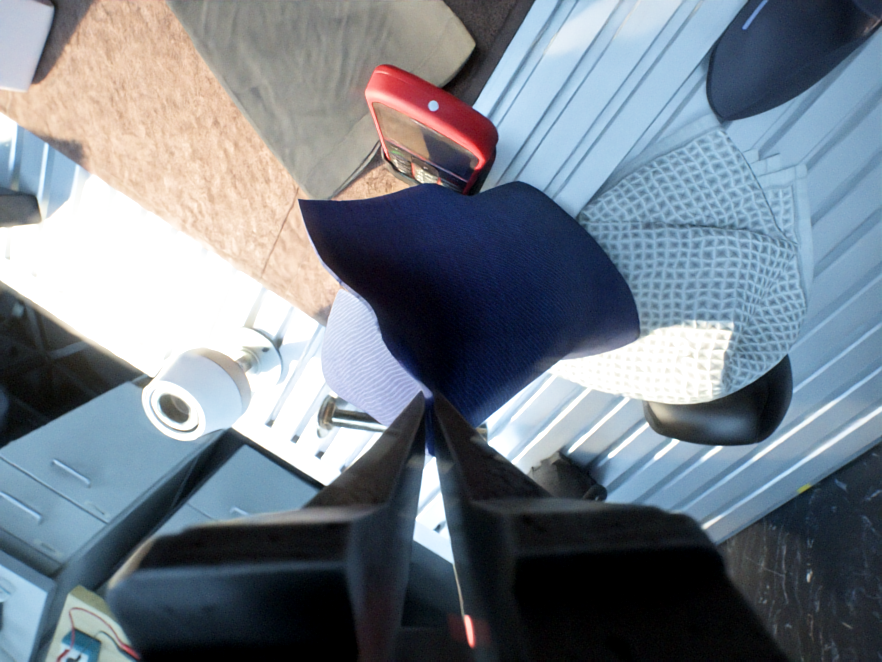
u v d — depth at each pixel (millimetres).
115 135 297
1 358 1711
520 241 195
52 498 1069
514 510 51
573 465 344
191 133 287
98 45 273
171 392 274
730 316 222
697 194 235
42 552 976
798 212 242
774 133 242
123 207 324
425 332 139
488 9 230
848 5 163
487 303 162
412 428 96
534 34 234
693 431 261
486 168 243
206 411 276
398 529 76
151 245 334
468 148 149
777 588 299
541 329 170
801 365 284
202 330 360
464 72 244
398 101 140
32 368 1439
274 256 315
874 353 273
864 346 272
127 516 1160
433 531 417
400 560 80
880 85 225
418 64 241
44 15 259
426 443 115
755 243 224
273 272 320
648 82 234
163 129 289
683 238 230
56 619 1216
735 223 238
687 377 230
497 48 237
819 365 287
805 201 241
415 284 160
